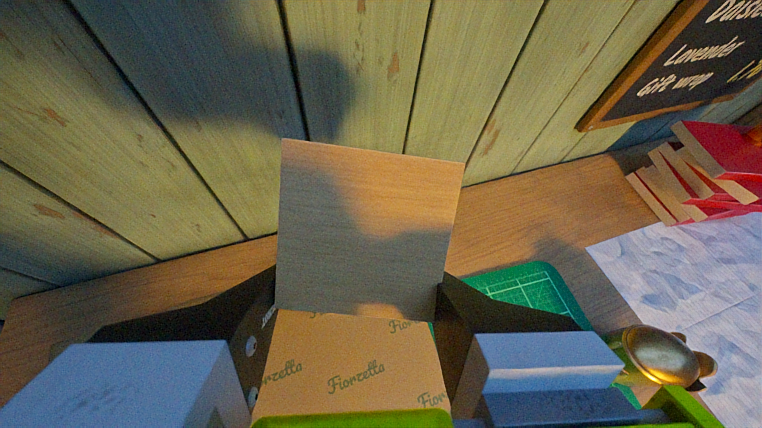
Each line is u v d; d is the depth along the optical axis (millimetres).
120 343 69
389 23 218
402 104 290
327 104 260
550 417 68
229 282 366
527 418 68
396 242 107
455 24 238
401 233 106
